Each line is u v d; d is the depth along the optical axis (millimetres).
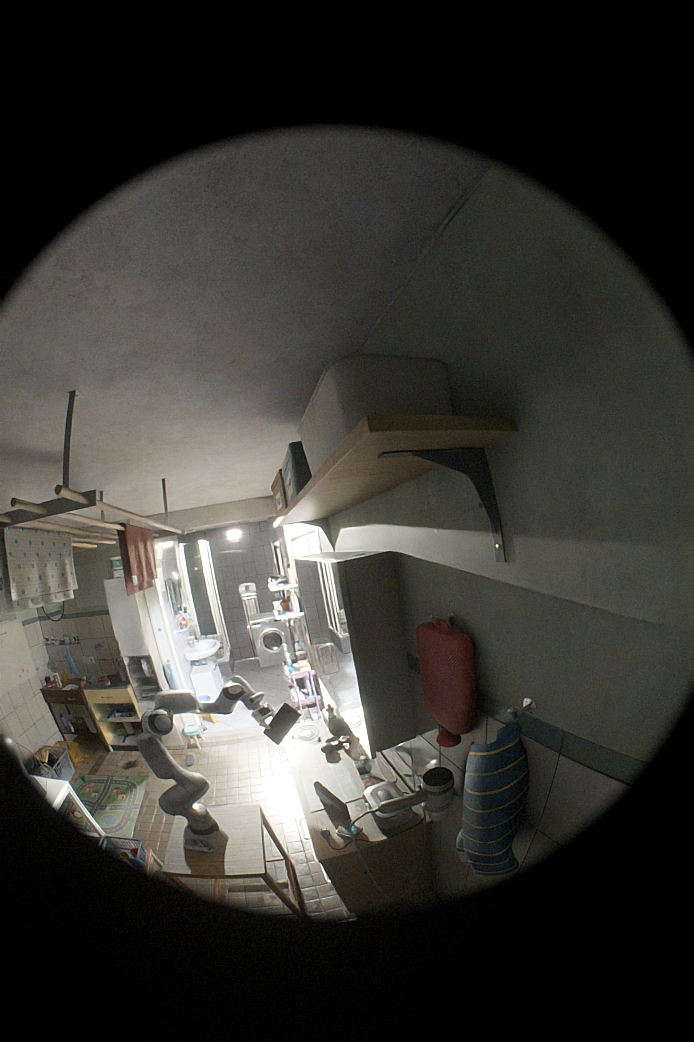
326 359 837
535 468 356
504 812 303
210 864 582
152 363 633
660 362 144
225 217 291
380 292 558
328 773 1077
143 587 1268
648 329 141
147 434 1036
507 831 284
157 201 211
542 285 245
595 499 270
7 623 1560
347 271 481
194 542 5117
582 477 284
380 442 349
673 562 170
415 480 674
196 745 2395
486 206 247
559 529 330
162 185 185
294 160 204
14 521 504
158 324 502
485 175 205
